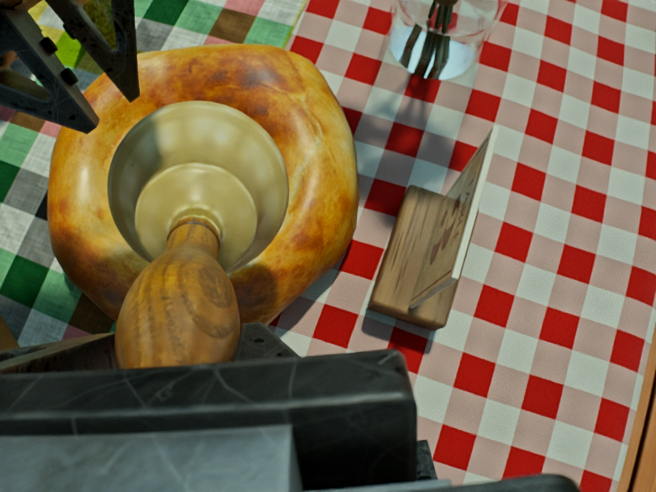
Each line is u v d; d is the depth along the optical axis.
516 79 0.378
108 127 0.319
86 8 0.326
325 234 0.296
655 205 0.348
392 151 0.359
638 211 0.347
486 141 0.221
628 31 0.393
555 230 0.346
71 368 0.083
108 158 0.318
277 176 0.217
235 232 0.171
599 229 0.346
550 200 0.352
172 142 0.188
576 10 0.399
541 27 0.393
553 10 0.398
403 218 0.312
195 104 0.203
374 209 0.347
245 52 0.331
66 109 0.145
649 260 0.337
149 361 0.076
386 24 0.388
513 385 0.317
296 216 0.290
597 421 0.308
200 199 0.162
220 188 0.166
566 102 0.374
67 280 0.327
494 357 0.322
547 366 0.320
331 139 0.314
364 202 0.348
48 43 0.151
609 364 0.318
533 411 0.313
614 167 0.359
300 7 0.389
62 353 0.080
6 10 0.130
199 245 0.130
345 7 0.392
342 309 0.328
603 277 0.335
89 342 0.090
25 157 0.350
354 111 0.367
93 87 0.321
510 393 0.316
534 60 0.383
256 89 0.323
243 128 0.207
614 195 0.352
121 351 0.083
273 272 0.283
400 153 0.359
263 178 0.205
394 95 0.371
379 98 0.370
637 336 0.323
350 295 0.331
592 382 0.315
